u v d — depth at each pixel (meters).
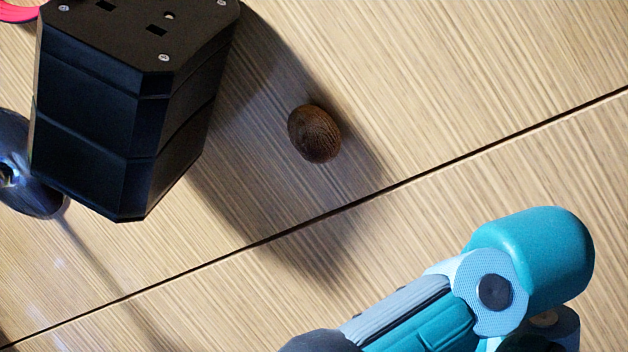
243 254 0.397
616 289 0.325
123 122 0.280
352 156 0.339
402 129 0.322
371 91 0.318
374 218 0.353
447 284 0.145
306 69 0.324
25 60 0.381
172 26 0.288
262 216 0.378
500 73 0.292
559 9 0.270
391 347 0.137
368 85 0.317
